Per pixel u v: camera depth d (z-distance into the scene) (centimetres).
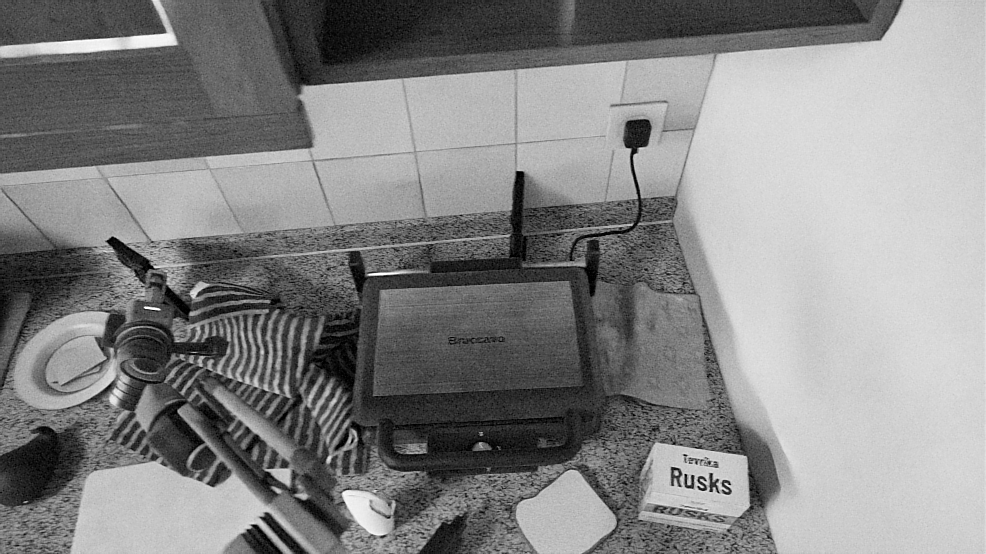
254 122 51.7
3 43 45.1
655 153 104.4
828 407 69.3
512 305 93.2
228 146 53.4
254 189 102.4
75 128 50.5
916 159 52.3
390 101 91.3
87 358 101.7
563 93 93.0
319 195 104.8
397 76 53.0
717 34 52.7
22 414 98.2
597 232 115.4
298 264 112.8
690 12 54.5
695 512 81.5
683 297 106.0
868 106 57.8
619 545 85.9
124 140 51.9
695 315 104.4
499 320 91.9
